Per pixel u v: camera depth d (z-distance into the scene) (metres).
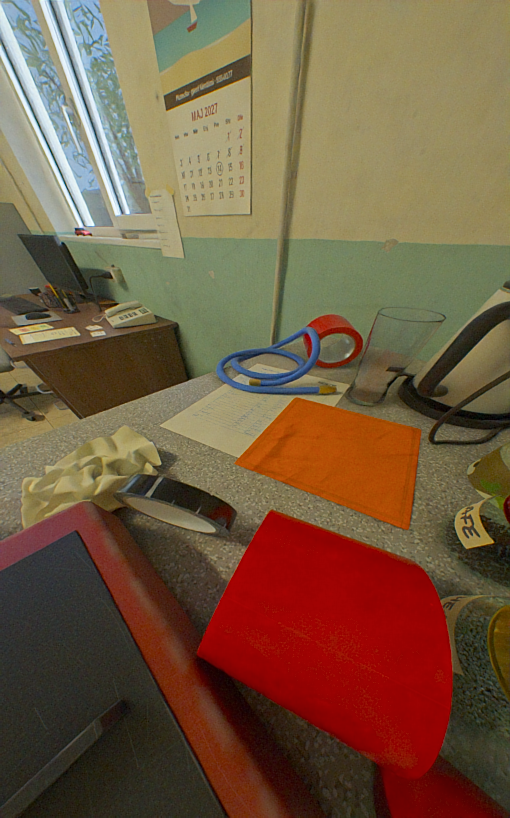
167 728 0.101
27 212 1.563
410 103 0.364
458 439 0.348
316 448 0.328
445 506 0.263
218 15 0.435
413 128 0.377
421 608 0.114
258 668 0.108
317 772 0.133
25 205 1.466
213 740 0.100
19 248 1.755
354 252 0.532
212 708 0.108
